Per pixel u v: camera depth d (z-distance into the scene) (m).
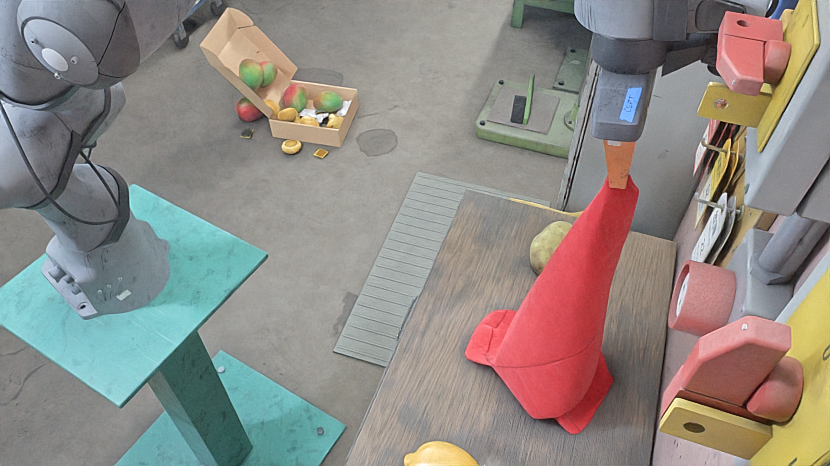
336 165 2.404
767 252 0.481
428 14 3.112
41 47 0.548
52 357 0.995
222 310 1.973
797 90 0.350
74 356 0.997
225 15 2.377
